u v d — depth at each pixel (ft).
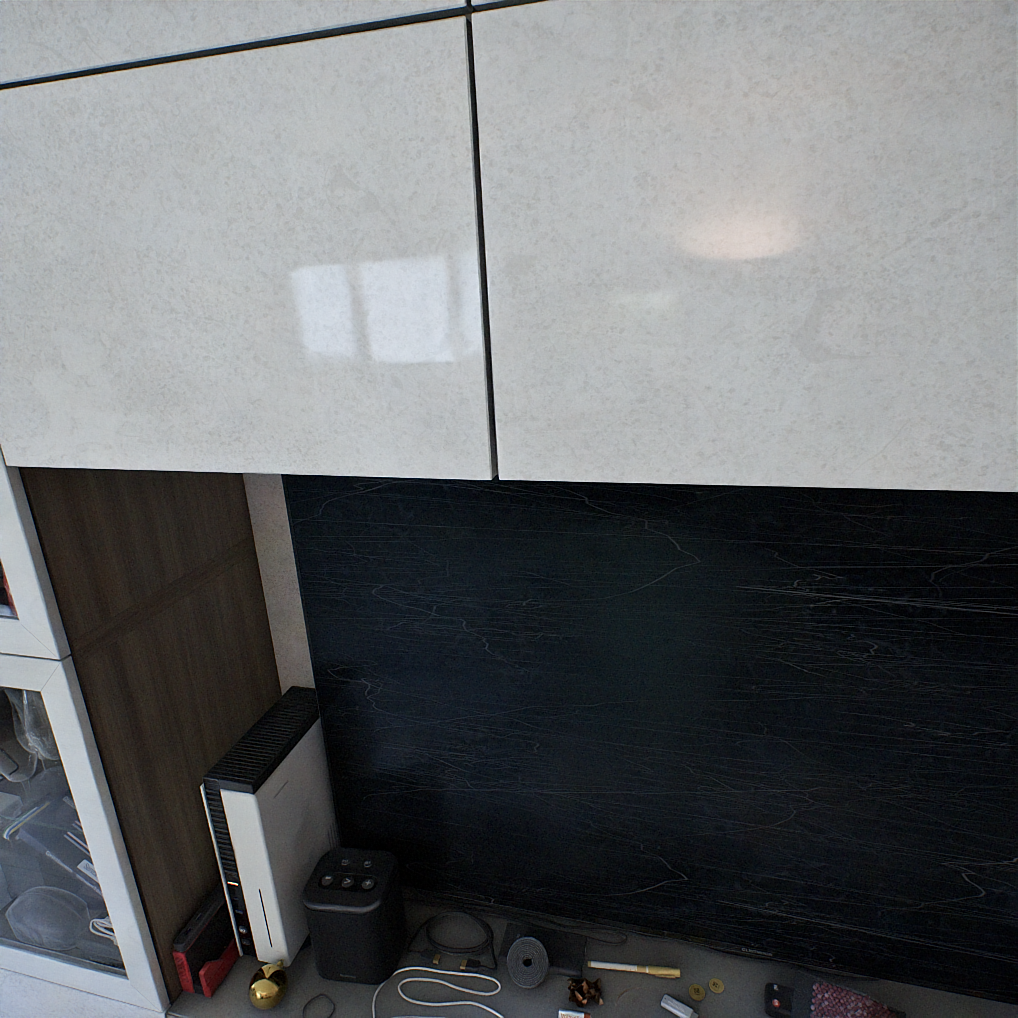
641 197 1.748
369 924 3.465
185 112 1.991
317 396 2.171
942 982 3.292
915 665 2.842
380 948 3.532
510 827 3.690
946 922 3.184
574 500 3.004
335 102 1.872
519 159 1.795
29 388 2.465
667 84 1.655
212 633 3.791
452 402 2.057
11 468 2.645
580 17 1.658
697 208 1.722
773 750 3.136
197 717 3.696
